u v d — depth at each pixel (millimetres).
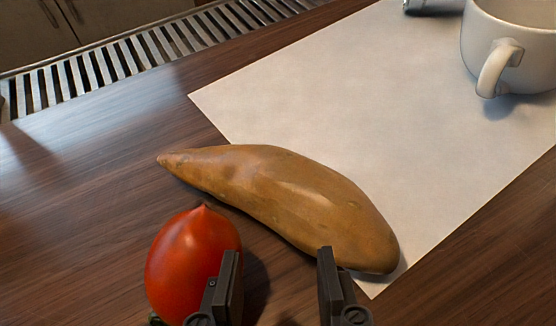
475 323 225
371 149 324
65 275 273
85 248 287
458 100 353
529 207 272
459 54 400
